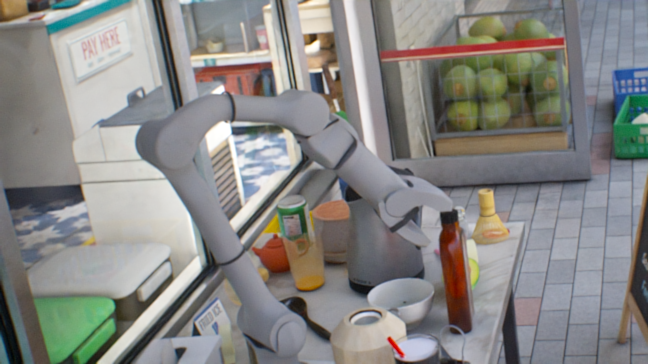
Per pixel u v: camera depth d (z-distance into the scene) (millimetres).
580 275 3673
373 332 1618
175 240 3094
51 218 4922
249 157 5487
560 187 4528
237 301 2032
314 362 1727
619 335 3188
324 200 3486
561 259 3820
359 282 1983
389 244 1954
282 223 2047
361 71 4663
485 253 2113
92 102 5210
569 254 3853
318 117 1591
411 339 1602
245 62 5761
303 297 2015
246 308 1606
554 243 3964
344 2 4584
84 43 5156
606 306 3428
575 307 3447
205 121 1476
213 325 1891
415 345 1584
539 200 4409
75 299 2646
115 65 5453
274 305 1612
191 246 3092
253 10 6042
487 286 1966
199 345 1718
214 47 5884
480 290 1954
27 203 5182
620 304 3430
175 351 1757
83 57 5140
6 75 4963
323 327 1860
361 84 4684
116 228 3113
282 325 1594
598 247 3885
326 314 1933
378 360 1615
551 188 4529
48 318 2543
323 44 5229
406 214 1710
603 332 3265
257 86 5996
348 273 2013
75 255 2925
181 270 3125
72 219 4874
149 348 1729
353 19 4587
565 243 3952
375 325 1624
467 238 2198
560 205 4327
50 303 2628
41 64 4913
